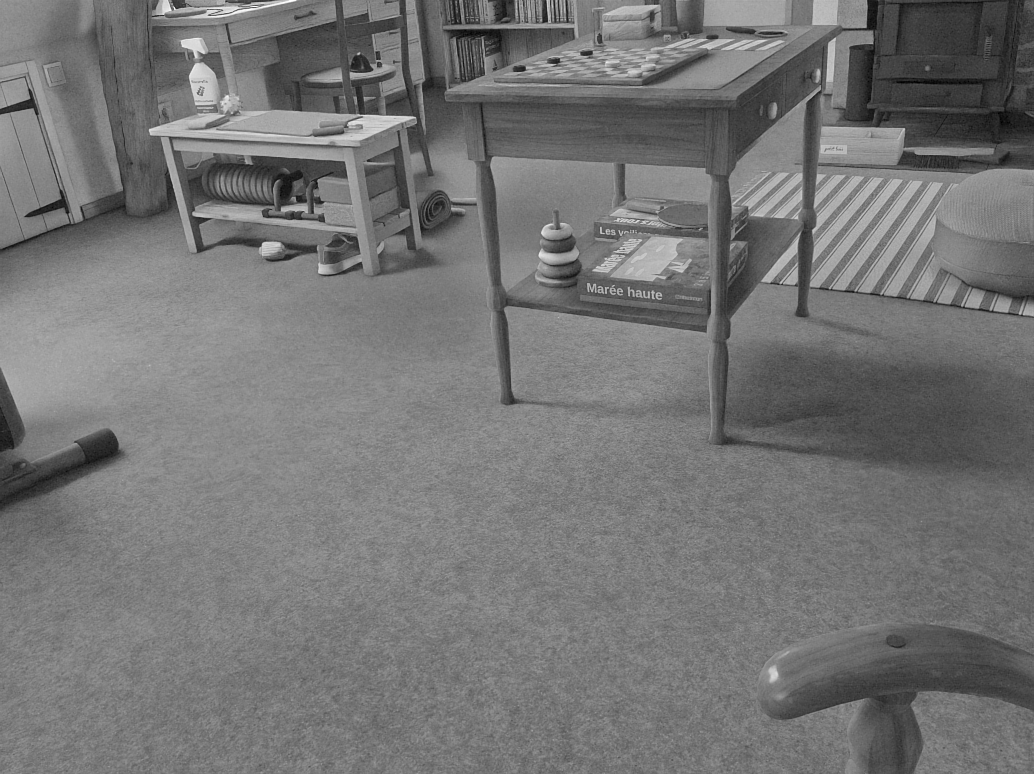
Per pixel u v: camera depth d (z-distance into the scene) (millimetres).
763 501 1894
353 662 1595
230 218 3417
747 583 1685
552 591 1710
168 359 2735
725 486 1950
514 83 1996
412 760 1405
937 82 4153
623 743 1400
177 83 4219
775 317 2639
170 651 1656
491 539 1860
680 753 1376
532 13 5309
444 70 5677
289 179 3336
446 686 1529
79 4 3779
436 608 1696
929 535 1759
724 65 1975
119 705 1553
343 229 3184
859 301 2685
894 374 2301
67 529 2015
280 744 1453
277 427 2328
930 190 3457
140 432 2365
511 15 5599
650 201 2601
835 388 2265
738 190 3662
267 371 2610
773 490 1924
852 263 2915
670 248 2246
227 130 3234
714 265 1907
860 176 3696
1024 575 1643
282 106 4984
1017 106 4323
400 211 3288
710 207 1857
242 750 1449
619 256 2228
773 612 1615
